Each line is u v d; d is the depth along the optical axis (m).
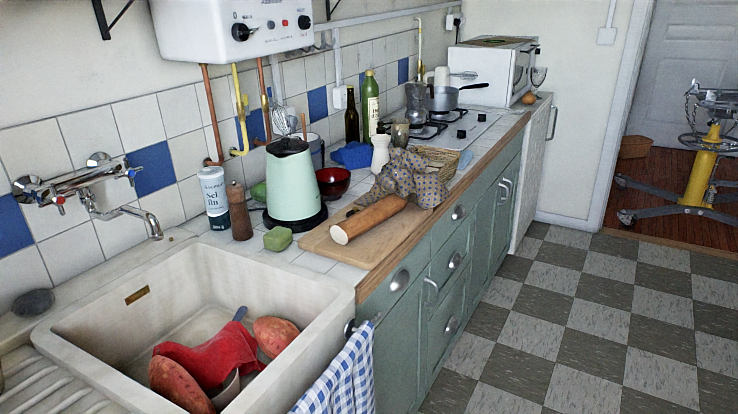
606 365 1.918
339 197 1.386
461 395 1.804
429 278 1.445
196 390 0.824
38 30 0.898
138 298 1.051
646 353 1.971
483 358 1.973
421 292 1.402
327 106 1.763
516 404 1.759
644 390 1.800
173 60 1.112
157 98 1.137
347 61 1.817
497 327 2.142
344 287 0.972
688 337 2.048
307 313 1.053
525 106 2.385
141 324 1.071
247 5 1.042
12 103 0.885
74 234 1.028
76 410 0.745
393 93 2.210
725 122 3.880
